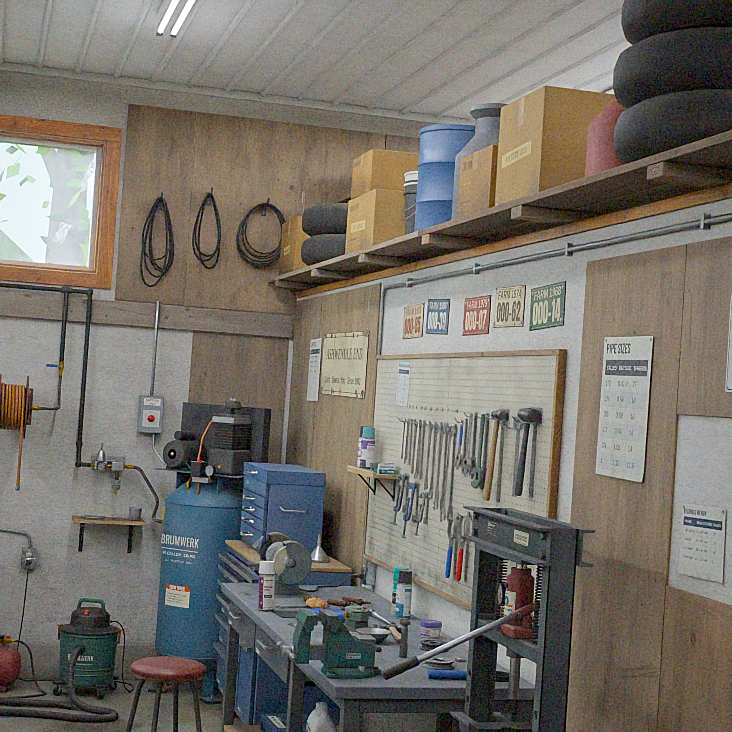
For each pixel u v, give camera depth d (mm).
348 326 7333
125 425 8404
